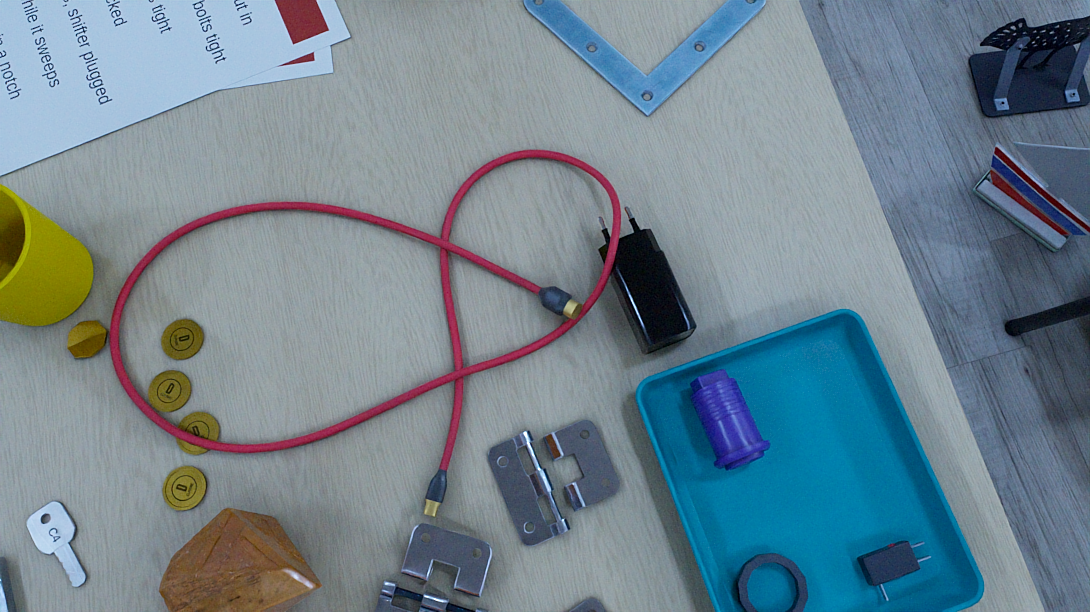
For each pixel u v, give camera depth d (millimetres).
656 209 533
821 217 531
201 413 502
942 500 464
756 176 538
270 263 528
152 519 488
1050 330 1260
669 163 541
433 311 518
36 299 479
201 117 554
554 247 528
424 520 486
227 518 445
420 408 503
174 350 513
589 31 564
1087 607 1160
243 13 572
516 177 540
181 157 547
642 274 489
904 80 1369
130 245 532
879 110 1356
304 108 555
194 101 557
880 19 1398
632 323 496
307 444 498
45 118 554
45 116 554
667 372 484
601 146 545
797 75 556
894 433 488
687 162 541
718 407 470
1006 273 1283
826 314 492
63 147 548
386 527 485
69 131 551
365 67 562
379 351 512
